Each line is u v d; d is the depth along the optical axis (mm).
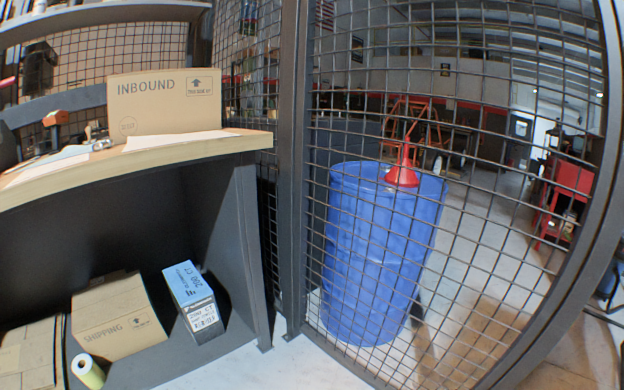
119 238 916
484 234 1957
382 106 7052
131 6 499
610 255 158
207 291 735
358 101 6905
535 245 1655
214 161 684
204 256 1091
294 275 841
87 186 336
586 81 5555
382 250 753
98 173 323
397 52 7645
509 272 1380
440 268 1501
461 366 777
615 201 148
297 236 766
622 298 679
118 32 2255
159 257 1103
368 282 815
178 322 836
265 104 1854
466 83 4940
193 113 616
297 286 847
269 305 1188
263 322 845
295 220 752
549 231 1541
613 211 152
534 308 995
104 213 834
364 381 703
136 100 489
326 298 1013
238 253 712
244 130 647
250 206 656
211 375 756
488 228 2078
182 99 579
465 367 767
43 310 592
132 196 925
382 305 844
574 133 8152
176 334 776
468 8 5025
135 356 621
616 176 142
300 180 687
